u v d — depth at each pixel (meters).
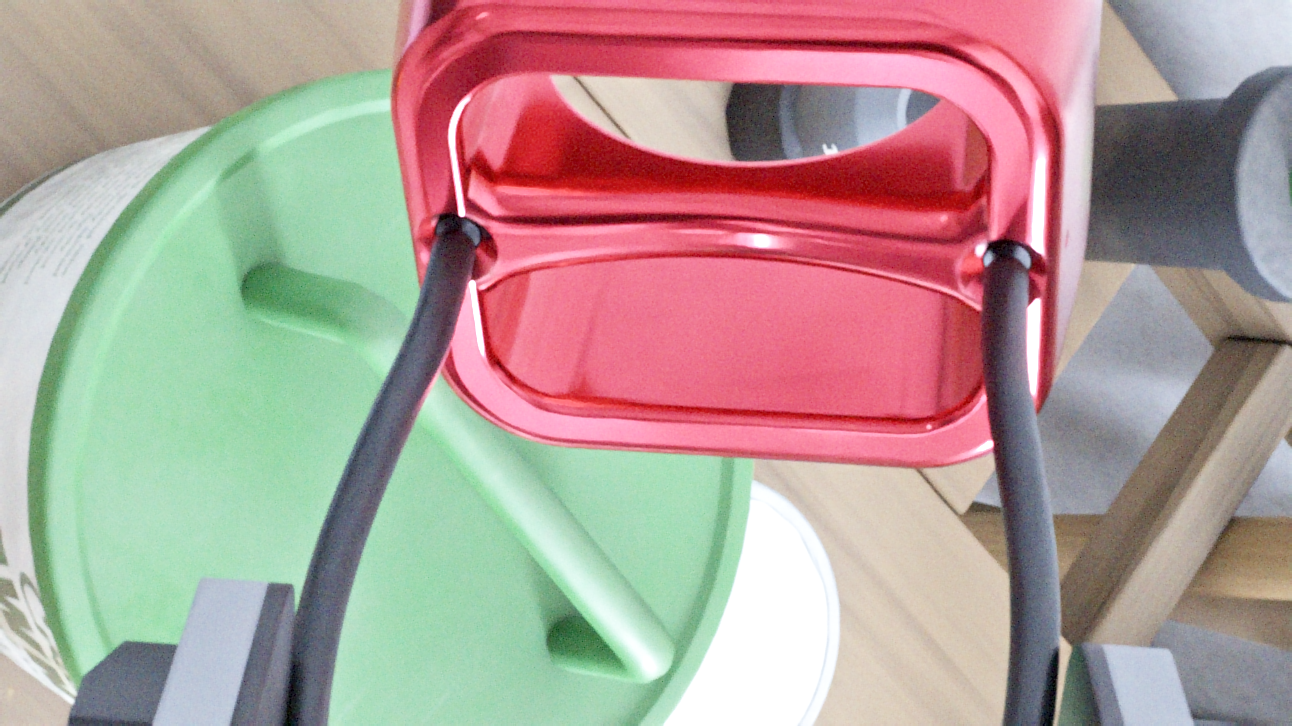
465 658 0.477
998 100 0.208
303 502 0.458
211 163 0.443
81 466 0.435
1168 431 0.790
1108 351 0.918
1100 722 0.187
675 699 0.499
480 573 0.477
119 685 0.189
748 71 0.210
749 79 0.211
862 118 0.601
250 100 0.576
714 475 0.503
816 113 0.614
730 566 0.504
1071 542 0.832
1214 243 0.604
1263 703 1.082
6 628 0.498
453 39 0.213
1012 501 0.205
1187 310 0.807
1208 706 1.122
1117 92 0.711
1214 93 0.750
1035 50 0.209
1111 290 0.714
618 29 0.210
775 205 0.224
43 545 0.433
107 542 0.439
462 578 0.475
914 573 0.683
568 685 0.489
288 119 0.450
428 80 0.216
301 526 0.458
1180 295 0.802
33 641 0.480
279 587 0.195
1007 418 0.210
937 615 0.688
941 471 0.686
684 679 0.500
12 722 0.555
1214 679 1.095
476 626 0.477
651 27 0.209
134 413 0.440
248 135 0.446
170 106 0.566
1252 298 0.777
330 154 0.456
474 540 0.476
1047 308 0.223
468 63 0.214
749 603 0.581
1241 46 0.724
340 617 0.206
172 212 0.440
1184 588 0.765
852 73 0.209
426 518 0.471
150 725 0.185
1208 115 0.619
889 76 0.208
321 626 0.204
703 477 0.502
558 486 0.485
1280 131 0.597
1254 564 0.759
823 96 0.612
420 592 0.471
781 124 0.625
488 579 0.478
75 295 0.438
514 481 0.436
